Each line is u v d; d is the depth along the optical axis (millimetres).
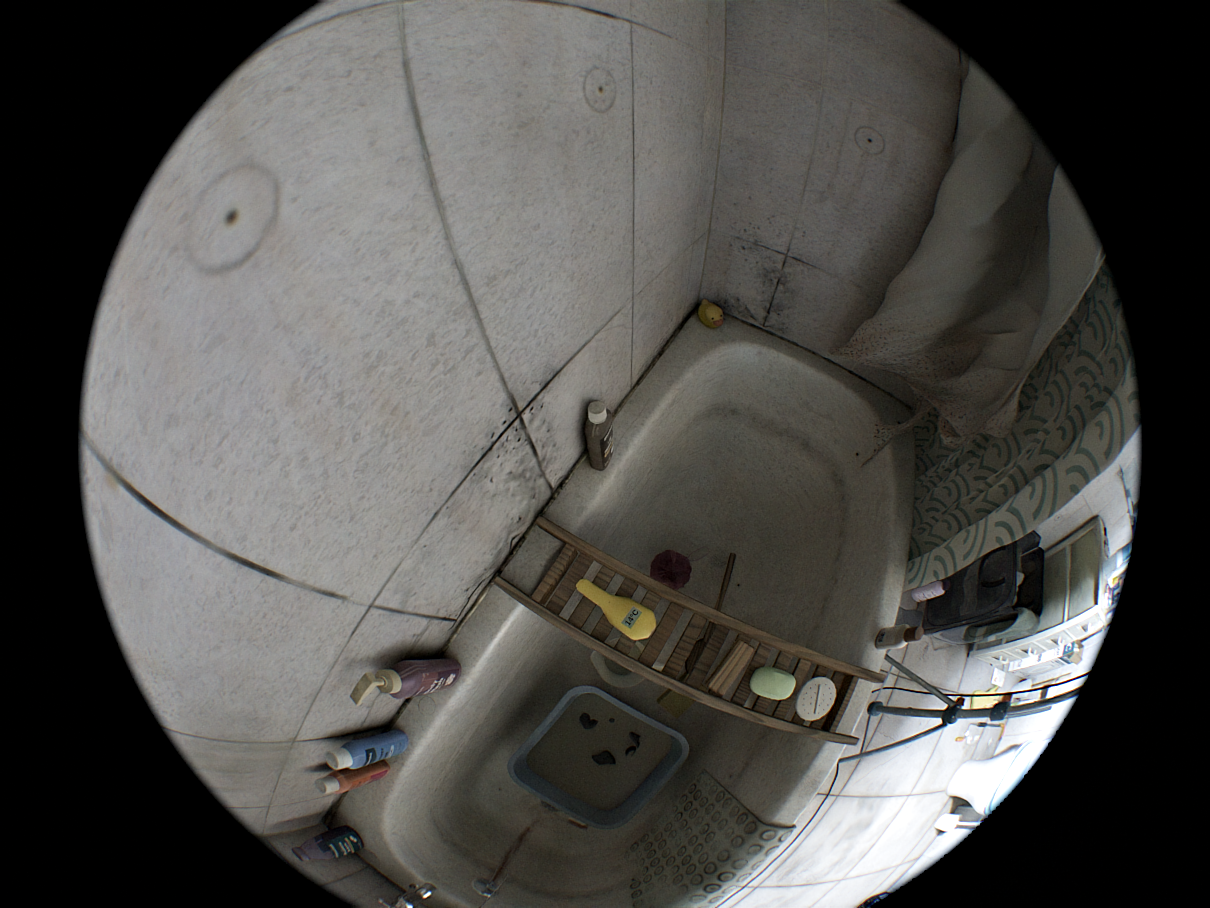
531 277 284
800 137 367
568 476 582
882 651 371
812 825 401
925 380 473
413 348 210
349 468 196
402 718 346
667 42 187
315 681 188
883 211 381
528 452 434
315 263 113
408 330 199
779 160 434
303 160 67
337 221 111
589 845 400
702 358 740
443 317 222
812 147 371
